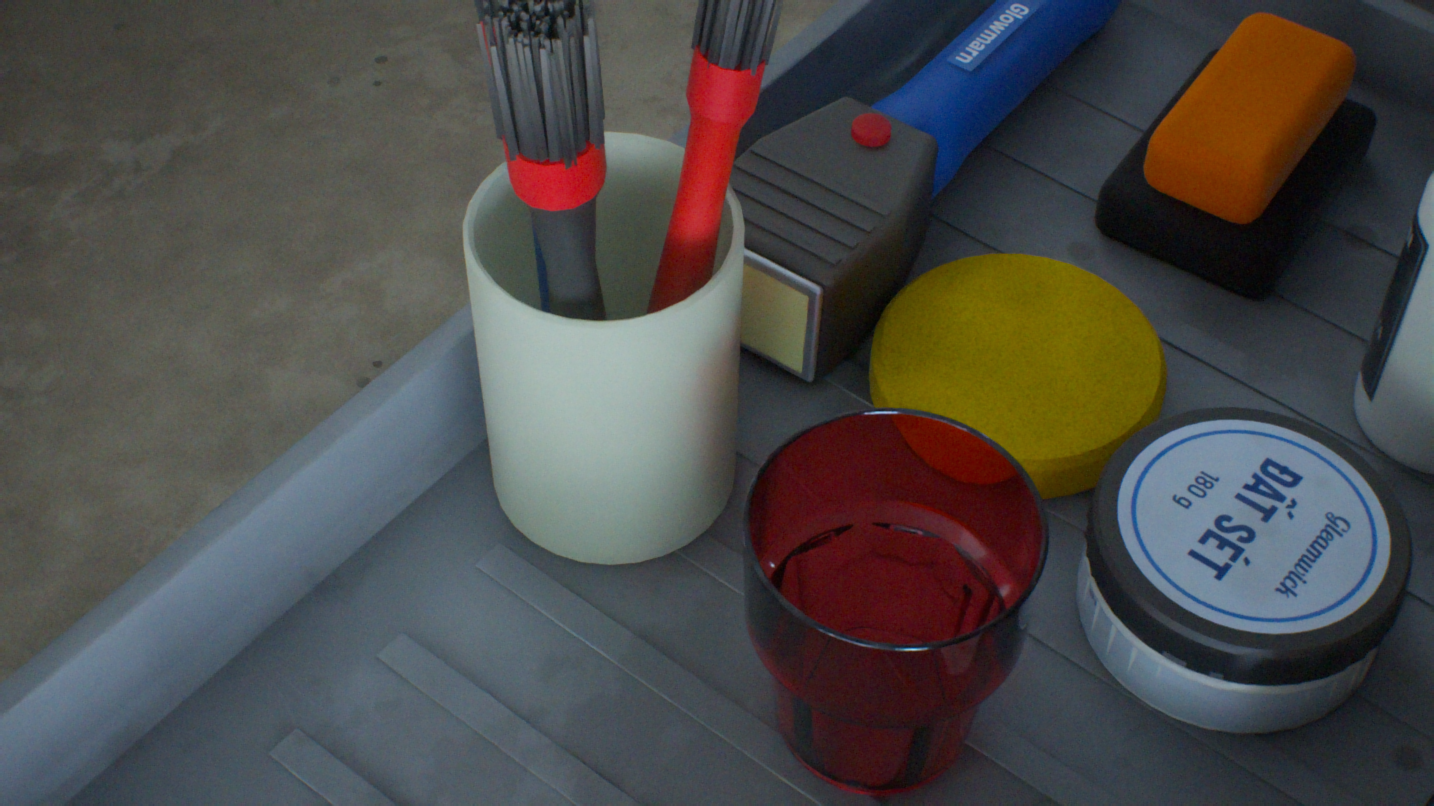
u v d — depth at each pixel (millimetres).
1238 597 616
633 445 630
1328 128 783
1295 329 749
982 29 794
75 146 2018
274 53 2109
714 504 679
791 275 693
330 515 675
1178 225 753
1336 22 820
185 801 621
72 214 1957
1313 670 614
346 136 2030
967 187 795
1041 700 646
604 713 642
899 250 725
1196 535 631
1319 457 651
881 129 734
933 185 785
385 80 2084
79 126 2036
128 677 630
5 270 1909
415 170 1999
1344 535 631
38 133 2030
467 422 712
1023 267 740
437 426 701
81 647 608
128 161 2005
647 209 660
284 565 668
